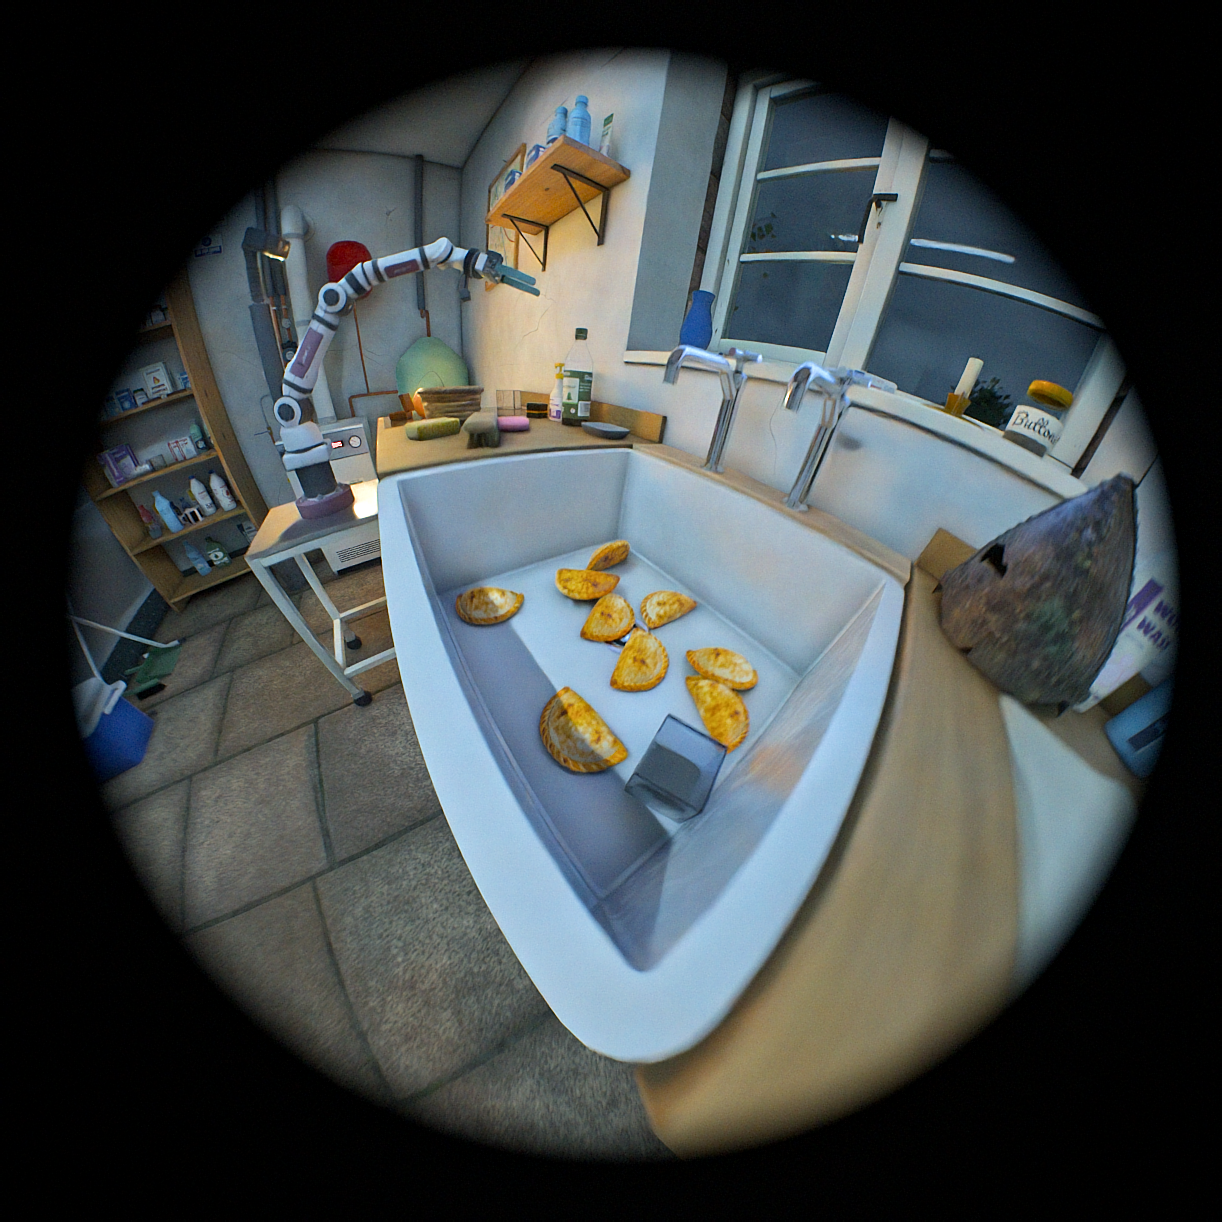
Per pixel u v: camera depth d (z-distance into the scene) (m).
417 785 0.755
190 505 0.860
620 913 0.141
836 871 0.082
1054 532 0.128
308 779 0.655
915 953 0.051
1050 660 0.123
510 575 0.573
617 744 0.328
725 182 0.392
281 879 0.423
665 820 0.281
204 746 0.566
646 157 0.320
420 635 0.153
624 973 0.060
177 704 0.609
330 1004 0.258
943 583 0.233
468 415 0.626
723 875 0.095
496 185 0.654
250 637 0.971
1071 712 0.145
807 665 0.445
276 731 0.724
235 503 1.024
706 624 0.539
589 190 0.424
